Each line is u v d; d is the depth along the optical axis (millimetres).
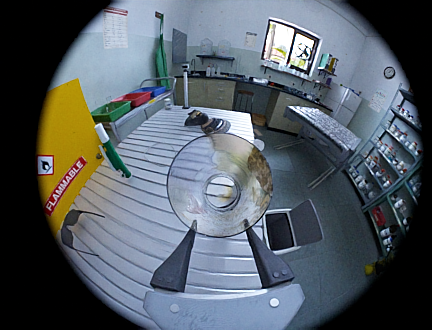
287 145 1875
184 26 1200
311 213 510
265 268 60
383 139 914
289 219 644
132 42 574
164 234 226
